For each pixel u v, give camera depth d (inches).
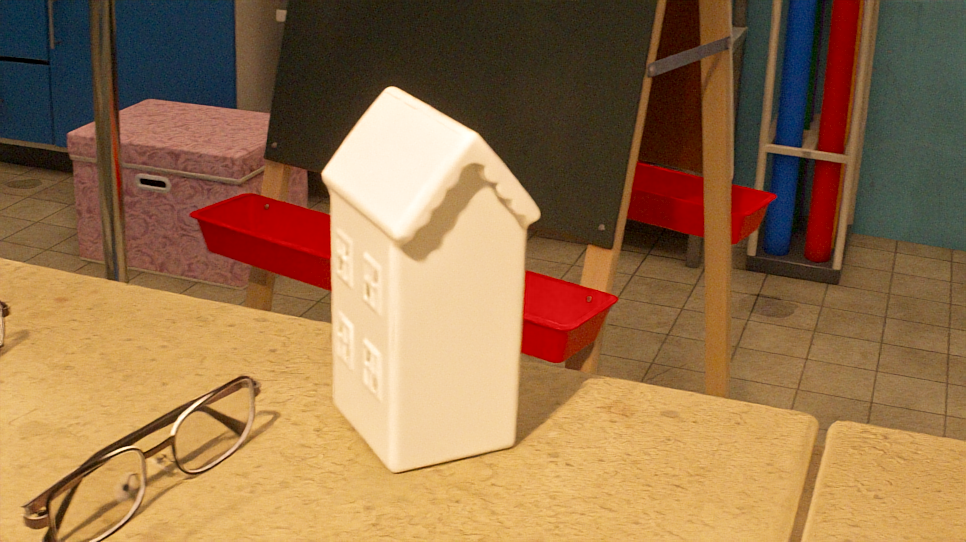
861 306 115.11
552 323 62.45
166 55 130.32
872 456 22.70
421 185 19.85
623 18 64.62
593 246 66.53
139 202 114.43
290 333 26.78
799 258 121.44
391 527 20.20
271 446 22.42
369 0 73.17
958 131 125.90
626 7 64.49
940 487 21.69
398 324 20.61
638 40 64.24
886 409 96.40
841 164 117.33
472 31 69.53
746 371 102.01
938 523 20.60
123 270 75.89
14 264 29.73
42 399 23.60
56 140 139.02
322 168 75.63
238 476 21.43
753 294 116.91
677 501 21.17
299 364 25.45
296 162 76.69
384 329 20.88
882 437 23.36
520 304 21.57
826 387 99.70
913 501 21.26
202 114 120.90
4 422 22.70
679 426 23.60
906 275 122.68
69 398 23.69
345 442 22.66
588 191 66.25
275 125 77.45
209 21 127.21
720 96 73.81
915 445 23.09
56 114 137.84
